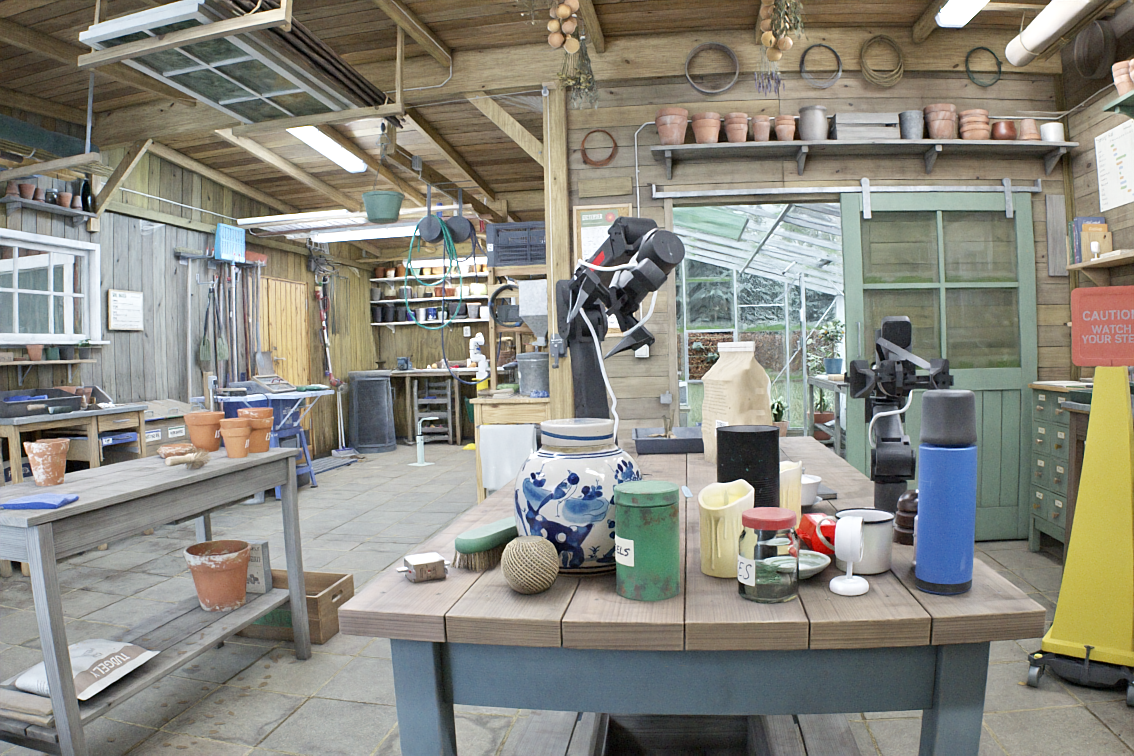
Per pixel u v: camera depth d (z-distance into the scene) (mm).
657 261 1154
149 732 1917
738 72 3786
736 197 3934
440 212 7119
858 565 984
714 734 1483
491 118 4084
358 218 6263
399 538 4390
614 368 4061
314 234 6480
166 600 3122
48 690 1547
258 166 5934
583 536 1013
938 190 3730
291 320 7397
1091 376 3539
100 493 1661
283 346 7228
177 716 2038
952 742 851
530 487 1043
